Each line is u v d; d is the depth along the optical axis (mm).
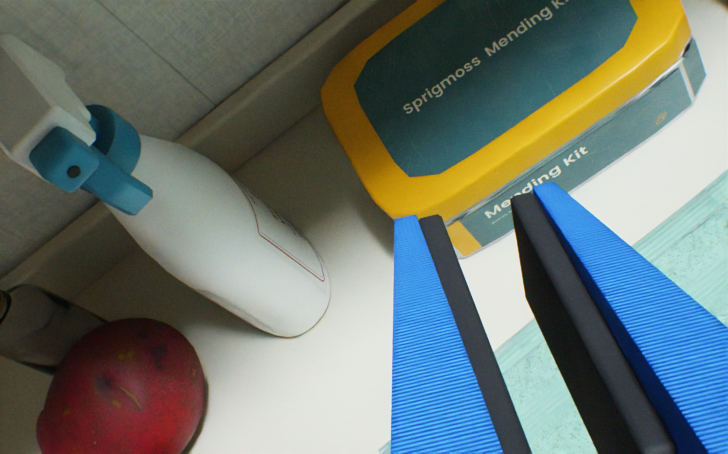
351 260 544
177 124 572
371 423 503
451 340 68
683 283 457
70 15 491
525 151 460
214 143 575
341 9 559
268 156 595
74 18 493
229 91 572
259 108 571
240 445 530
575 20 470
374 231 545
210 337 564
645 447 60
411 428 61
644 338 64
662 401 60
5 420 605
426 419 61
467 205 474
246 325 557
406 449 59
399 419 62
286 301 508
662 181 486
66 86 420
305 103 585
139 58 528
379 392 508
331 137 580
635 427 61
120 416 493
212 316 569
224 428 538
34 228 581
